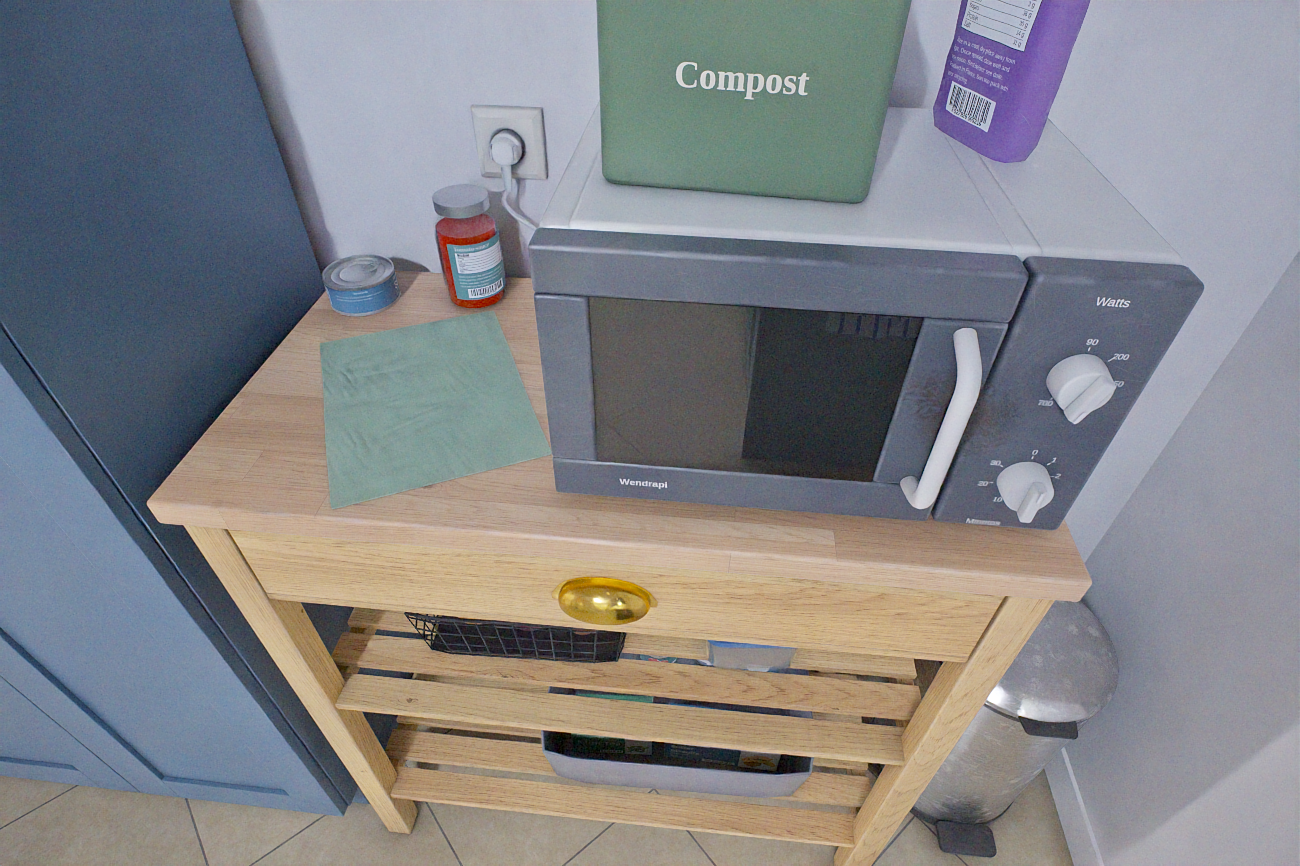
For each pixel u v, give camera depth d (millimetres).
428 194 896
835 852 1204
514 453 684
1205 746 926
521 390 757
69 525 667
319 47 789
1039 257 462
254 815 1234
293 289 903
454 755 1160
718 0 438
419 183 887
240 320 804
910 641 683
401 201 906
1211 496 951
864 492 590
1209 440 963
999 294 457
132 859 1178
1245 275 864
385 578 696
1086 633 1026
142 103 642
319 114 840
